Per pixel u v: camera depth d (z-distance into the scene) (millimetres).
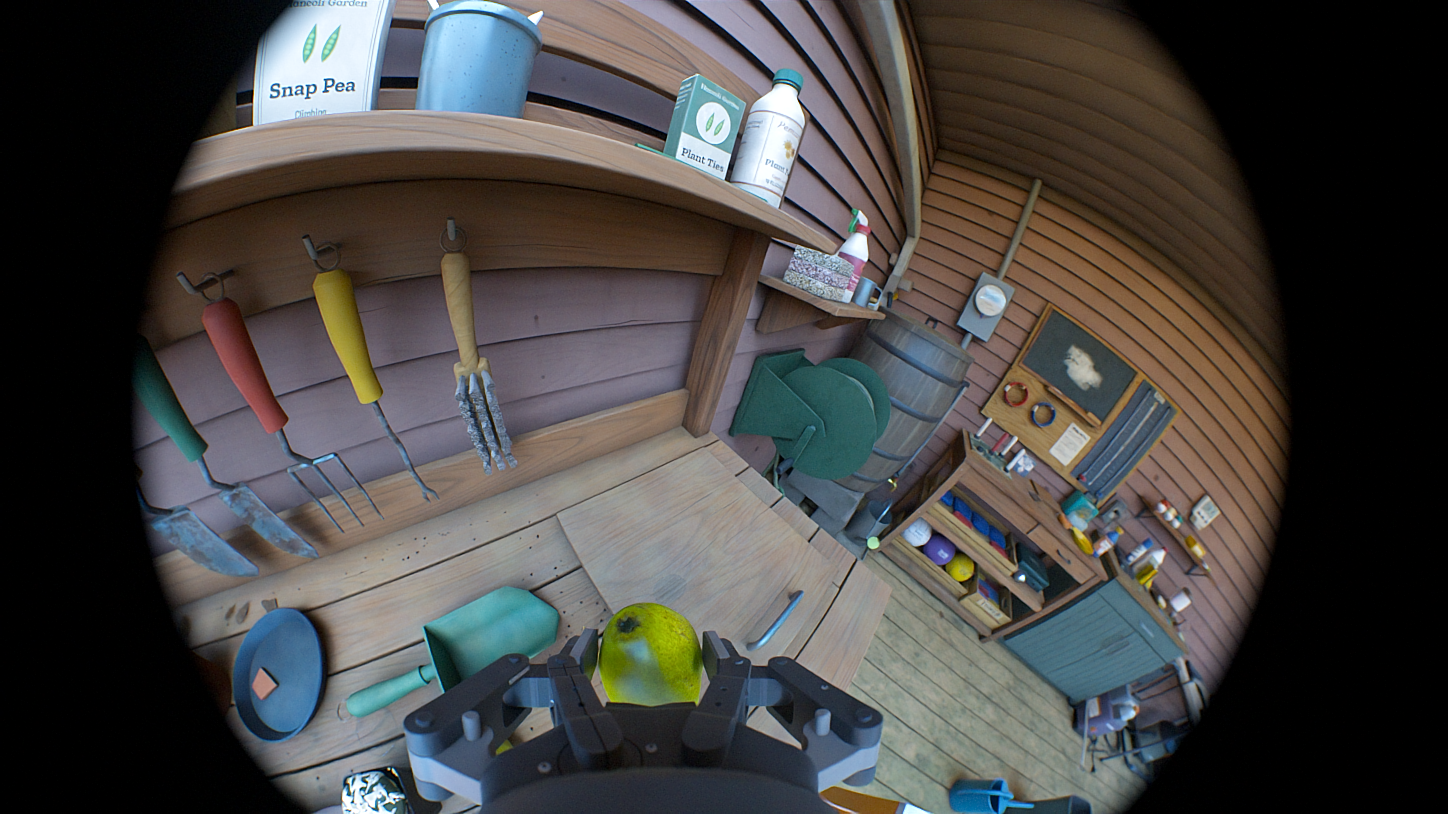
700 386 560
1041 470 949
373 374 148
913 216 928
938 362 861
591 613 281
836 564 425
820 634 316
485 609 214
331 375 150
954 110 577
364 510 196
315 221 68
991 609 917
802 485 1461
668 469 498
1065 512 772
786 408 791
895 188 828
